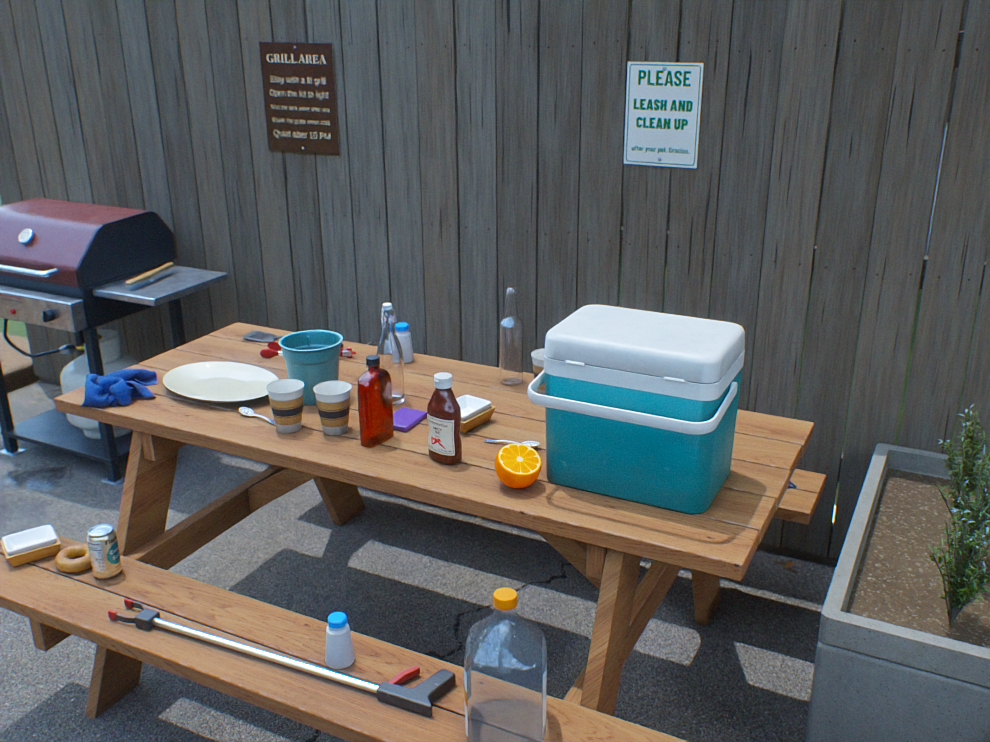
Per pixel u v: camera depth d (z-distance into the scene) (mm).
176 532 2615
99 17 3786
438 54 3175
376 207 3484
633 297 3142
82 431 3940
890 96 2617
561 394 2006
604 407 1899
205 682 2021
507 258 3307
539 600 2982
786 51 2690
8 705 2559
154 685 2627
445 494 2062
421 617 2904
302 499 3596
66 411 2563
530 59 3038
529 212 3212
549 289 3271
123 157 3972
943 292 2710
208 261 3946
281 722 2488
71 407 2547
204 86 3663
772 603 2959
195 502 3582
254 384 2628
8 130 4230
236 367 2714
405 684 1970
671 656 2724
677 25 2803
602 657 1945
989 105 2513
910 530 2498
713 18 2751
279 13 3406
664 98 2881
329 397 2287
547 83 3038
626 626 2044
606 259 3142
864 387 2897
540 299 3300
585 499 2027
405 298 3556
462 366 2767
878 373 2864
